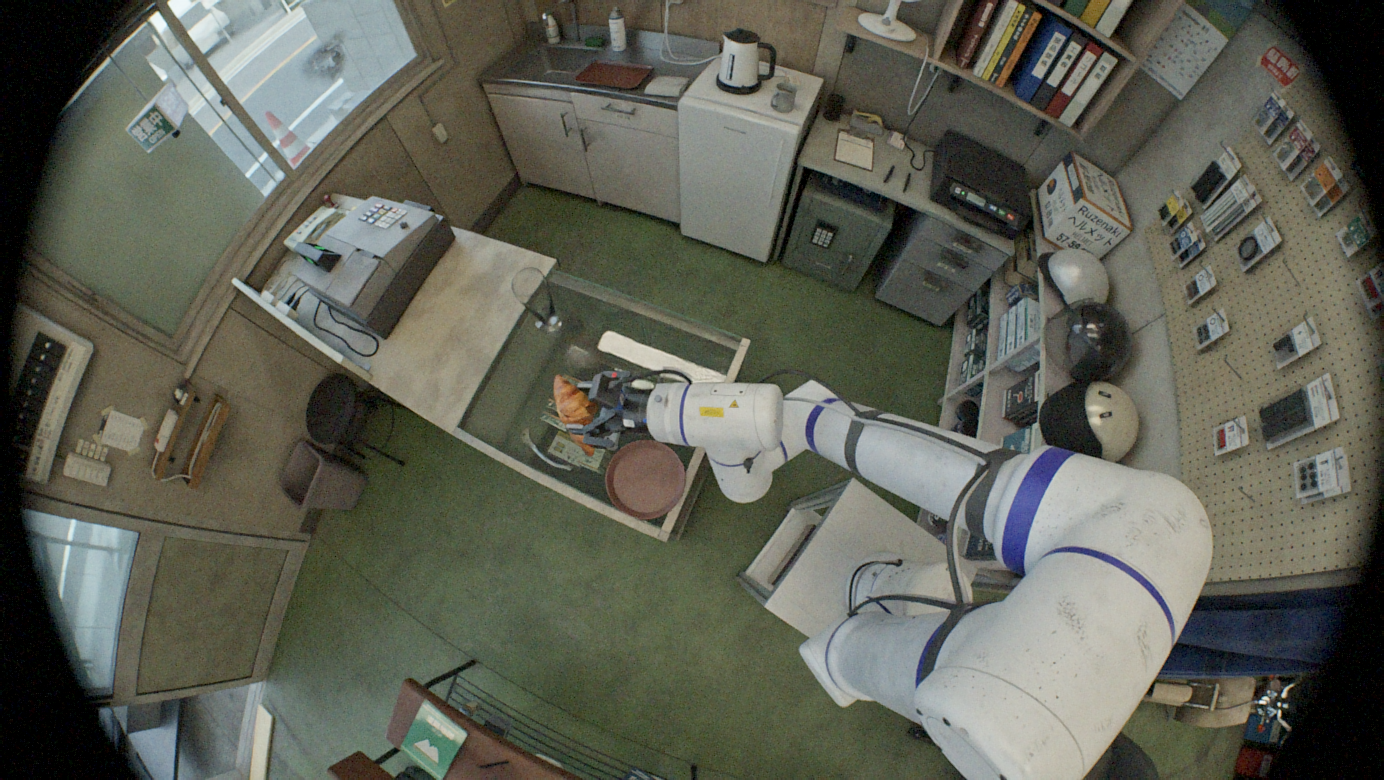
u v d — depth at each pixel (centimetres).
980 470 34.7
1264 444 41.7
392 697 129.7
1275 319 42.5
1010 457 34.4
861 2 113.6
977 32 89.2
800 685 142.4
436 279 101.7
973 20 90.7
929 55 103.9
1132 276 102.0
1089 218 110.7
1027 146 131.3
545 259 103.9
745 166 156.8
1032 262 145.4
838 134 154.8
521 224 221.0
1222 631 33.7
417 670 136.3
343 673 130.3
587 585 156.1
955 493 37.9
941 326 203.1
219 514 99.3
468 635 144.8
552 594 154.0
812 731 134.6
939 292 177.2
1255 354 48.0
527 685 138.9
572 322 127.1
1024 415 131.6
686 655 147.0
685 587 157.2
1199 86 63.2
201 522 90.7
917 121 149.0
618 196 209.6
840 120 159.3
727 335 97.7
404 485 166.7
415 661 137.8
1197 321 68.9
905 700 30.5
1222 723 64.2
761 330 198.8
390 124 129.4
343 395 135.9
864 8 115.3
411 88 127.9
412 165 151.1
